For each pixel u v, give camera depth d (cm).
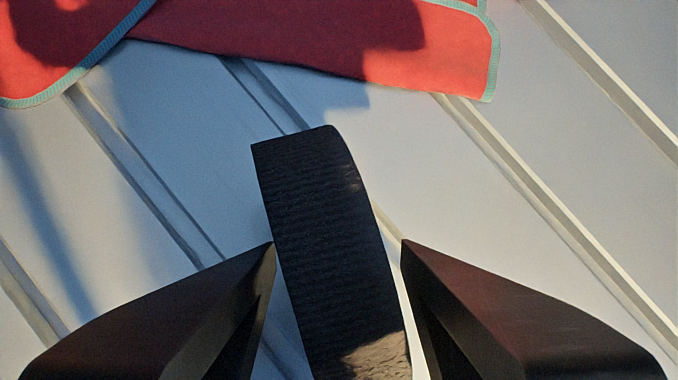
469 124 23.2
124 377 7.0
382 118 21.7
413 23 22.4
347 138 21.5
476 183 21.4
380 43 21.9
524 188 22.8
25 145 20.6
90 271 19.8
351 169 12.8
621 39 23.2
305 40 21.4
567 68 22.7
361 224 12.2
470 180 21.5
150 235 20.2
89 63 21.0
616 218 21.5
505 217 21.2
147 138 21.0
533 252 21.0
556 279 20.9
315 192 12.6
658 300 20.9
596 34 23.1
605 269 21.9
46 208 20.2
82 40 21.0
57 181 20.4
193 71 21.6
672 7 23.6
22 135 20.7
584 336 7.8
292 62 21.3
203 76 21.6
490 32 22.6
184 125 21.2
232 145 21.1
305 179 12.8
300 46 21.3
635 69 22.9
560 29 23.5
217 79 21.6
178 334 8.2
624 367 7.0
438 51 22.1
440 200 21.2
